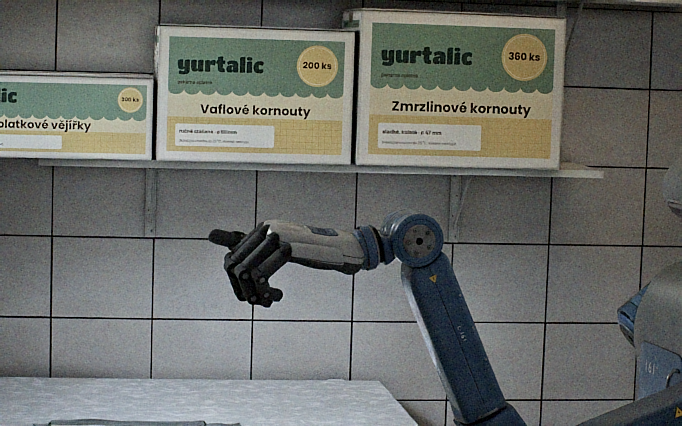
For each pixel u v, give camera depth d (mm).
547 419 4507
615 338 4513
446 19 4066
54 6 4228
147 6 4261
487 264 4445
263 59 4014
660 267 4513
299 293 4382
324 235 2538
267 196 4347
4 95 3936
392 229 2560
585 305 4493
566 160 4449
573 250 4474
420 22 4057
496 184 4429
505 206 4437
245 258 2524
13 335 4288
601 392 4521
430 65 4070
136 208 4303
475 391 2614
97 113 3971
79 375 4321
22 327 4289
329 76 4038
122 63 4265
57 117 3958
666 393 2768
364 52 4045
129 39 4262
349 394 4195
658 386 3046
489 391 2620
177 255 4329
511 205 4439
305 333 4393
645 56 4455
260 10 4302
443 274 2576
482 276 4446
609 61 4442
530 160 4127
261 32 4007
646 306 3119
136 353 4337
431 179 4403
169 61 3983
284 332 4385
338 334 4406
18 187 4256
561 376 4501
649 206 4493
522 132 4118
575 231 4470
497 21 4084
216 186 4326
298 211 4362
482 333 4460
